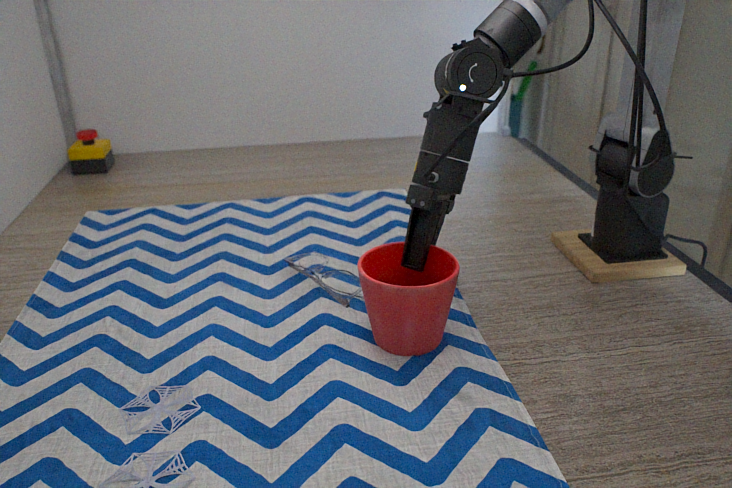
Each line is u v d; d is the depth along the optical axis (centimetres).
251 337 70.6
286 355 67.4
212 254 90.0
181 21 126.3
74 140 131.5
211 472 52.4
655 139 74.9
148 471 52.4
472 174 119.7
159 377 64.2
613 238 82.6
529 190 111.4
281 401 60.5
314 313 75.0
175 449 54.9
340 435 56.1
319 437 56.0
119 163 130.0
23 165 108.6
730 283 205.1
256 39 130.0
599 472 51.7
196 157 132.7
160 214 104.1
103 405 60.4
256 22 128.6
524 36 64.6
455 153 65.9
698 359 65.5
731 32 195.3
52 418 58.8
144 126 134.3
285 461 53.4
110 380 63.9
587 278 81.8
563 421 57.4
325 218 101.3
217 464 53.2
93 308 76.9
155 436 56.4
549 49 323.1
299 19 129.6
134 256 89.9
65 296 79.7
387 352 67.5
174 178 120.7
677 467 52.0
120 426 57.7
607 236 83.1
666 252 84.8
